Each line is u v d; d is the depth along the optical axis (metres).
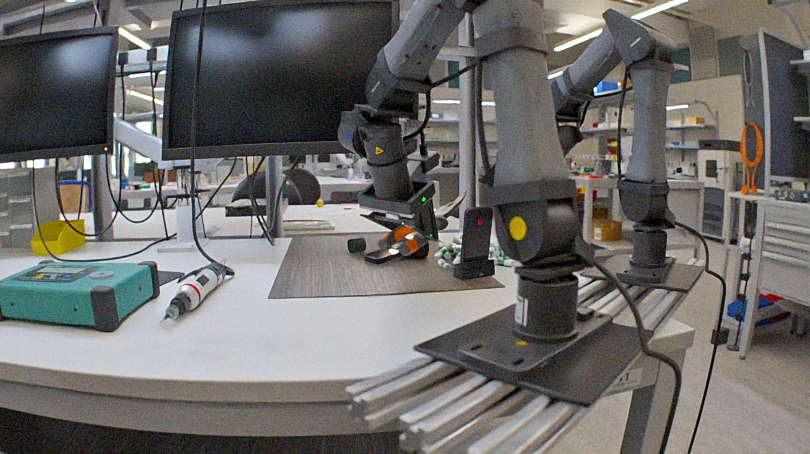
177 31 0.891
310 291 0.753
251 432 0.443
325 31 0.927
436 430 0.311
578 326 0.442
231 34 0.906
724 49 5.718
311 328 0.589
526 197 0.417
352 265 0.947
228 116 0.920
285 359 0.488
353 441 1.186
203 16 0.726
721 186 5.519
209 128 0.918
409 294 0.753
